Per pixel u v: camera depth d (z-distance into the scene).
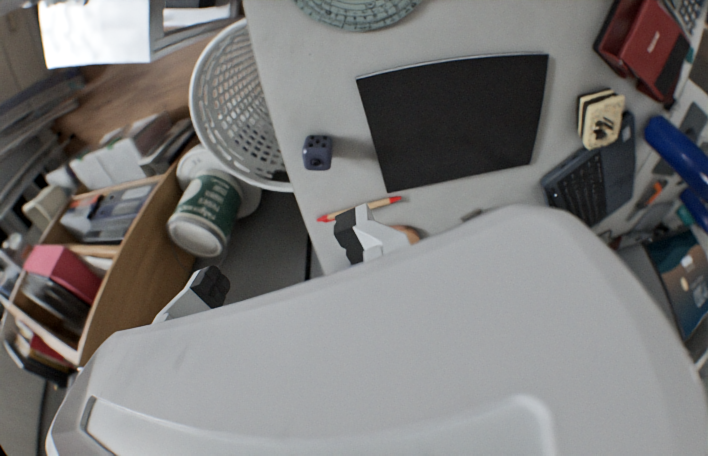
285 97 0.240
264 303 0.055
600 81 0.215
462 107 0.251
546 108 0.257
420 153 0.298
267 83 0.225
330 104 0.252
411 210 0.392
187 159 0.580
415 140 0.283
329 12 0.174
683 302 0.274
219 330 0.051
